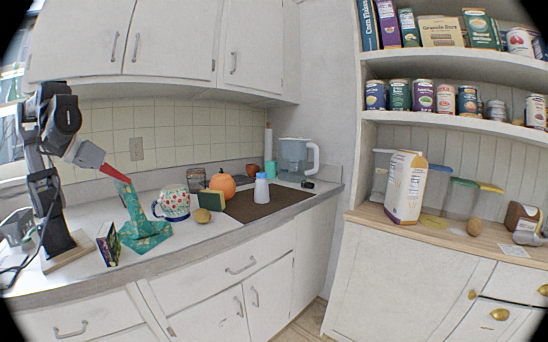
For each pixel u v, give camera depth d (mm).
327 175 1019
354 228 634
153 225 442
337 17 777
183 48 523
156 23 417
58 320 130
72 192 488
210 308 463
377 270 586
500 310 207
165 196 469
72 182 492
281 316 790
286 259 715
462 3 266
